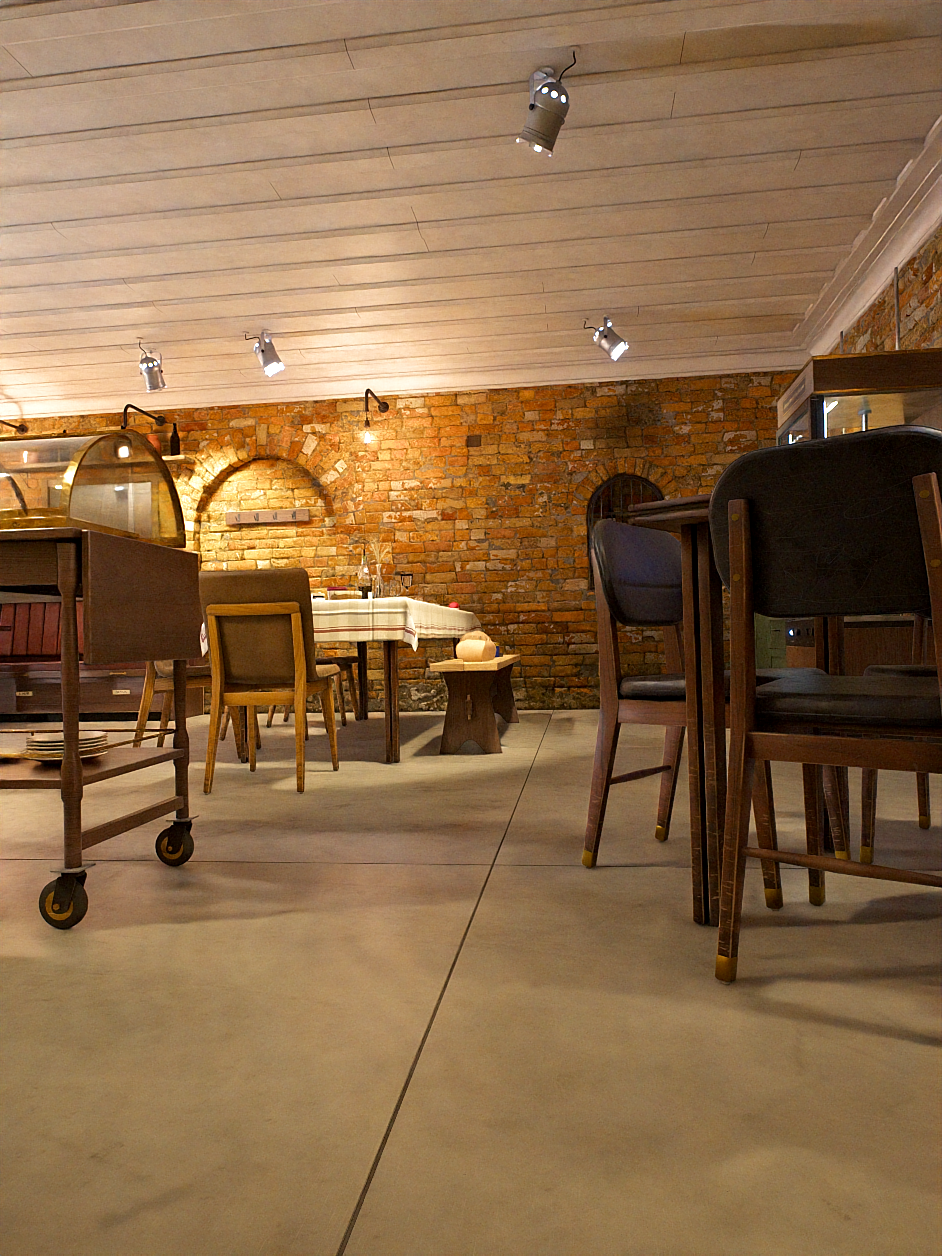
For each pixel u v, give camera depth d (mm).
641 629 6431
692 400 6404
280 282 4943
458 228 4297
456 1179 863
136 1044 1174
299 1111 996
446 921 1657
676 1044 1137
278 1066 1103
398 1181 862
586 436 6500
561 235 4448
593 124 3491
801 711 1331
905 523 1201
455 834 2398
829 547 1269
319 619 3807
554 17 2871
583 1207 816
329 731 3605
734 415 6351
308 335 5743
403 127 3481
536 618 6531
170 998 1325
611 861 2070
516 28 2906
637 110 3405
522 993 1312
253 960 1476
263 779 3460
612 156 3727
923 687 1331
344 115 3355
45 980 1409
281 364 5724
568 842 2273
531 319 5545
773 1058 1093
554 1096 1015
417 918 1679
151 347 5896
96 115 3355
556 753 4031
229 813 2775
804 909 1678
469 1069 1084
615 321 5679
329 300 5219
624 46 3034
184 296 5108
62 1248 777
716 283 5059
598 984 1339
